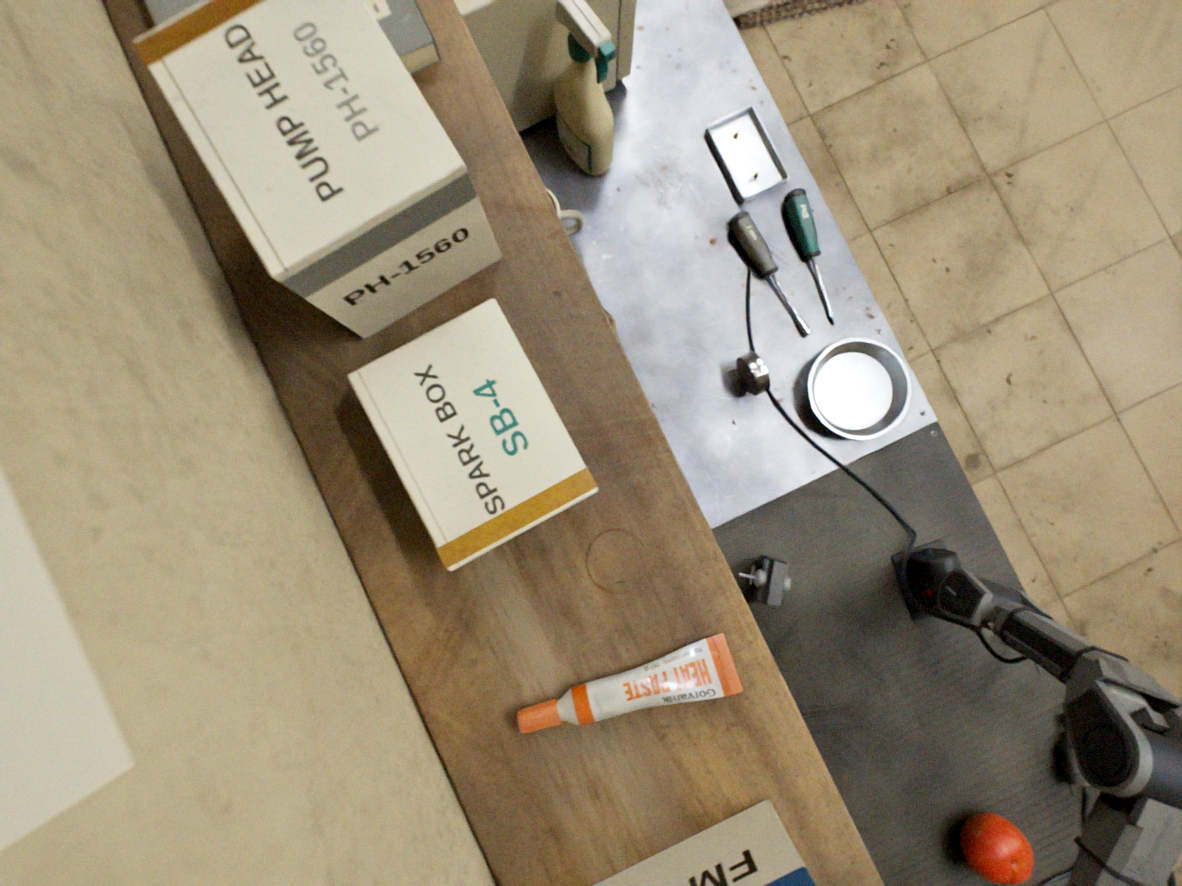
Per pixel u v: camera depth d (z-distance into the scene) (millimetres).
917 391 921
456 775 364
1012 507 1792
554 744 365
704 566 372
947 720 891
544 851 361
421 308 382
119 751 173
